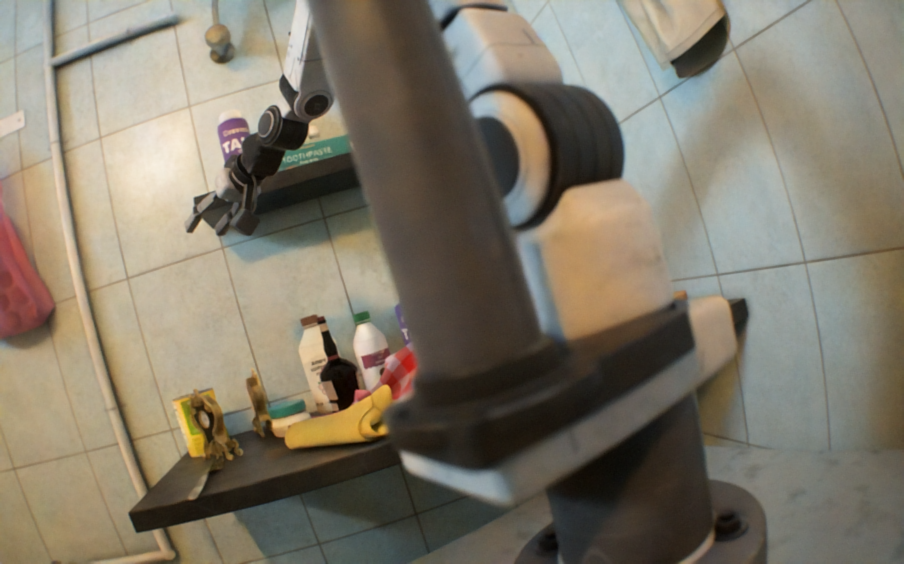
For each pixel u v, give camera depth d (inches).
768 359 26.84
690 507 9.61
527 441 6.97
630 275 9.68
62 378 37.10
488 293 7.58
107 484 36.98
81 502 36.50
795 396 24.80
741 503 10.74
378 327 40.69
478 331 7.55
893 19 12.29
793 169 21.60
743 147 24.82
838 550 8.61
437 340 7.77
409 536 39.85
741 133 24.61
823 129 18.76
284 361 39.61
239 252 39.71
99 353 36.92
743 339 28.92
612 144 10.72
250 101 40.57
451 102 7.83
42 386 36.78
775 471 13.96
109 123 38.92
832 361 21.48
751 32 21.02
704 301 10.33
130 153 39.03
